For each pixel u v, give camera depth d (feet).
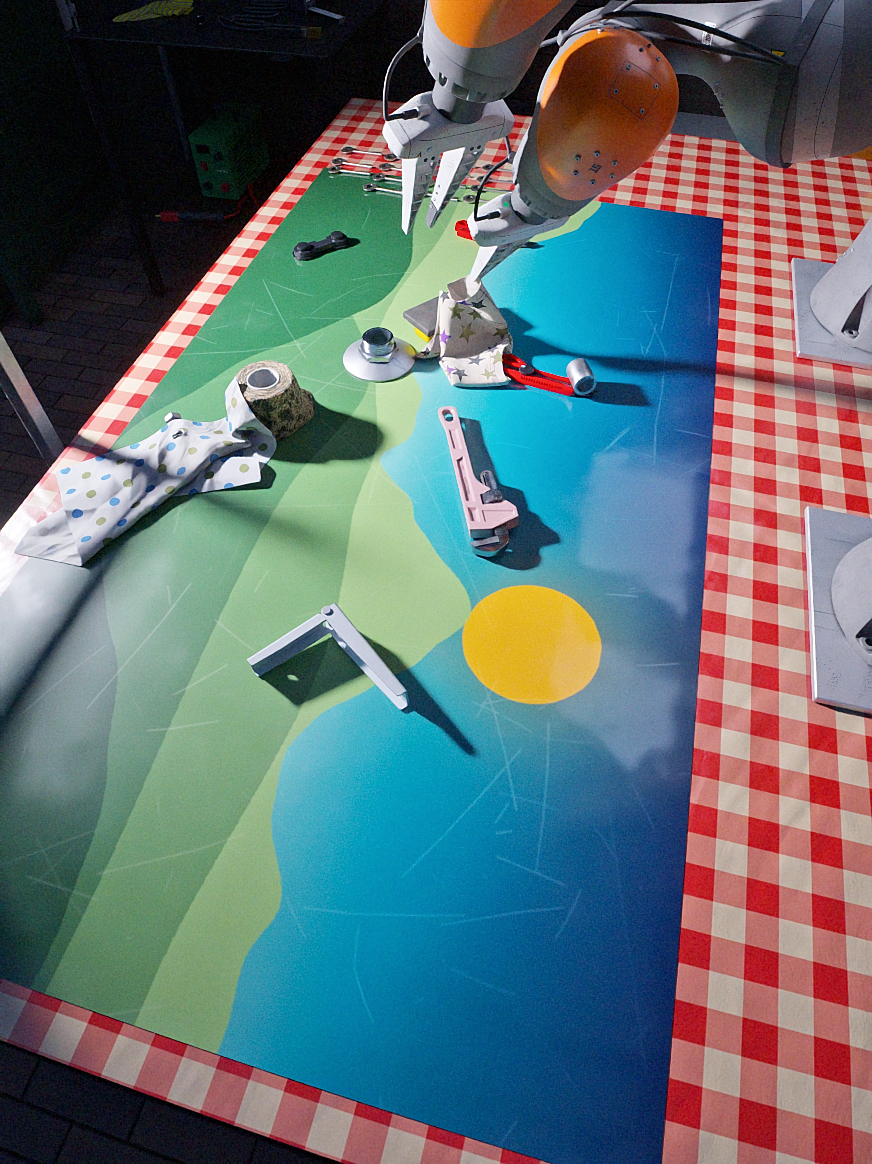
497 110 2.356
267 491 3.155
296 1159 3.859
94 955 2.087
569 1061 1.934
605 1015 1.998
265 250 4.298
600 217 4.516
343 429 3.383
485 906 2.168
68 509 3.053
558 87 2.243
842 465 3.247
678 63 2.376
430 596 2.829
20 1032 1.971
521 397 3.511
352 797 2.365
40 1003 2.014
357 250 4.291
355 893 2.191
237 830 2.302
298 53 6.025
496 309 3.478
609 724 2.513
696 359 3.684
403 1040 1.965
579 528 3.029
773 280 4.114
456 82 2.083
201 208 7.859
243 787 2.384
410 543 2.984
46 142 8.329
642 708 2.548
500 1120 1.858
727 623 2.755
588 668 2.642
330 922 2.143
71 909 2.161
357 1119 1.861
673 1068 1.924
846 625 2.665
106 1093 4.032
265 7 6.666
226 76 8.250
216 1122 3.971
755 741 2.475
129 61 8.384
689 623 2.754
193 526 3.041
